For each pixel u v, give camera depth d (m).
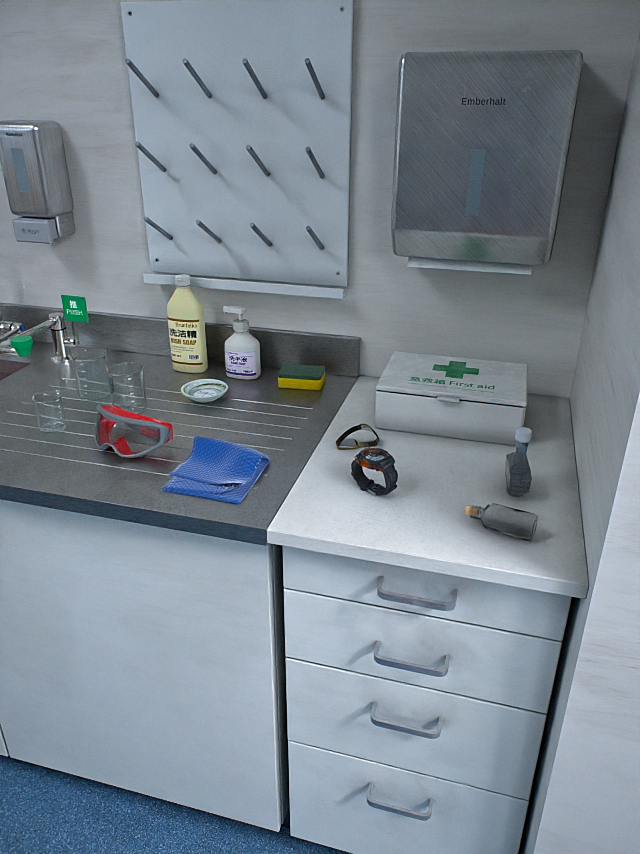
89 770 1.474
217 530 1.031
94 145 1.473
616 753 0.972
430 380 1.277
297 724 1.227
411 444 1.241
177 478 1.125
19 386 1.472
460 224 1.212
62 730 1.436
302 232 1.415
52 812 1.521
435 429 1.262
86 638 1.283
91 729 1.406
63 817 1.511
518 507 1.058
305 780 1.290
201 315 1.491
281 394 1.438
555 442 1.250
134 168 1.471
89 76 1.411
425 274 1.400
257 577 1.098
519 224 1.186
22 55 1.430
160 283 1.519
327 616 1.094
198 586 1.143
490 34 1.189
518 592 0.973
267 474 1.143
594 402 1.066
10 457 1.195
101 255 1.585
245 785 1.347
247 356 1.480
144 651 1.254
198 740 1.326
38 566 1.231
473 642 1.035
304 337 1.516
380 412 1.278
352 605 1.069
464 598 1.004
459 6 1.183
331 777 1.265
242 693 1.231
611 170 1.229
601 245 1.238
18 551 1.227
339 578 1.052
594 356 1.135
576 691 0.943
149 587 1.176
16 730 1.483
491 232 1.204
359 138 1.320
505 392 1.228
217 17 1.281
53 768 1.509
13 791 1.566
